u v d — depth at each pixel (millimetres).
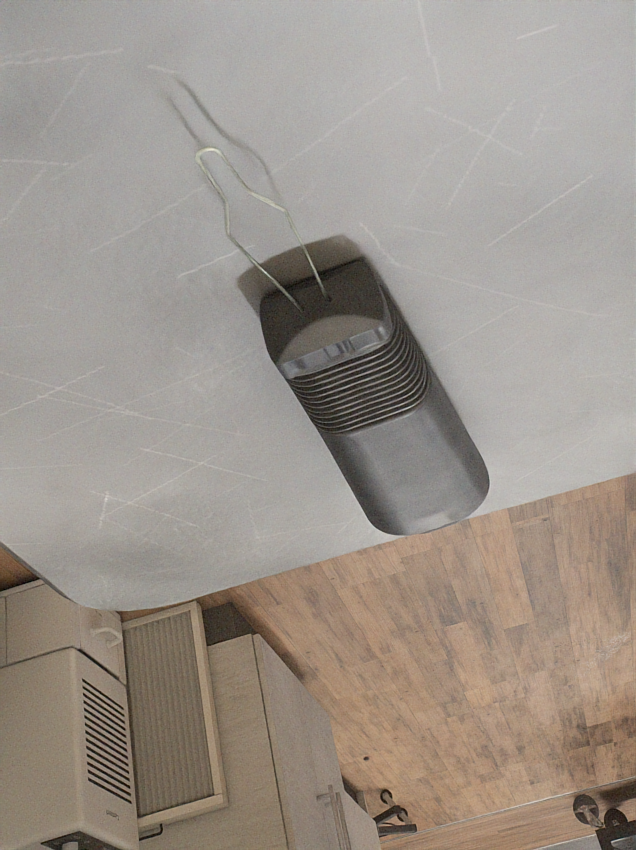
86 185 223
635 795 5520
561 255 274
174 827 2514
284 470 335
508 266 273
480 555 2863
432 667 3489
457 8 206
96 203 228
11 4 186
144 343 270
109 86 204
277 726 2607
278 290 263
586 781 5105
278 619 2945
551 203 257
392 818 4979
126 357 273
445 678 3598
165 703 2636
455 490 312
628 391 336
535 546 2883
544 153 243
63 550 347
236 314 268
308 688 3423
